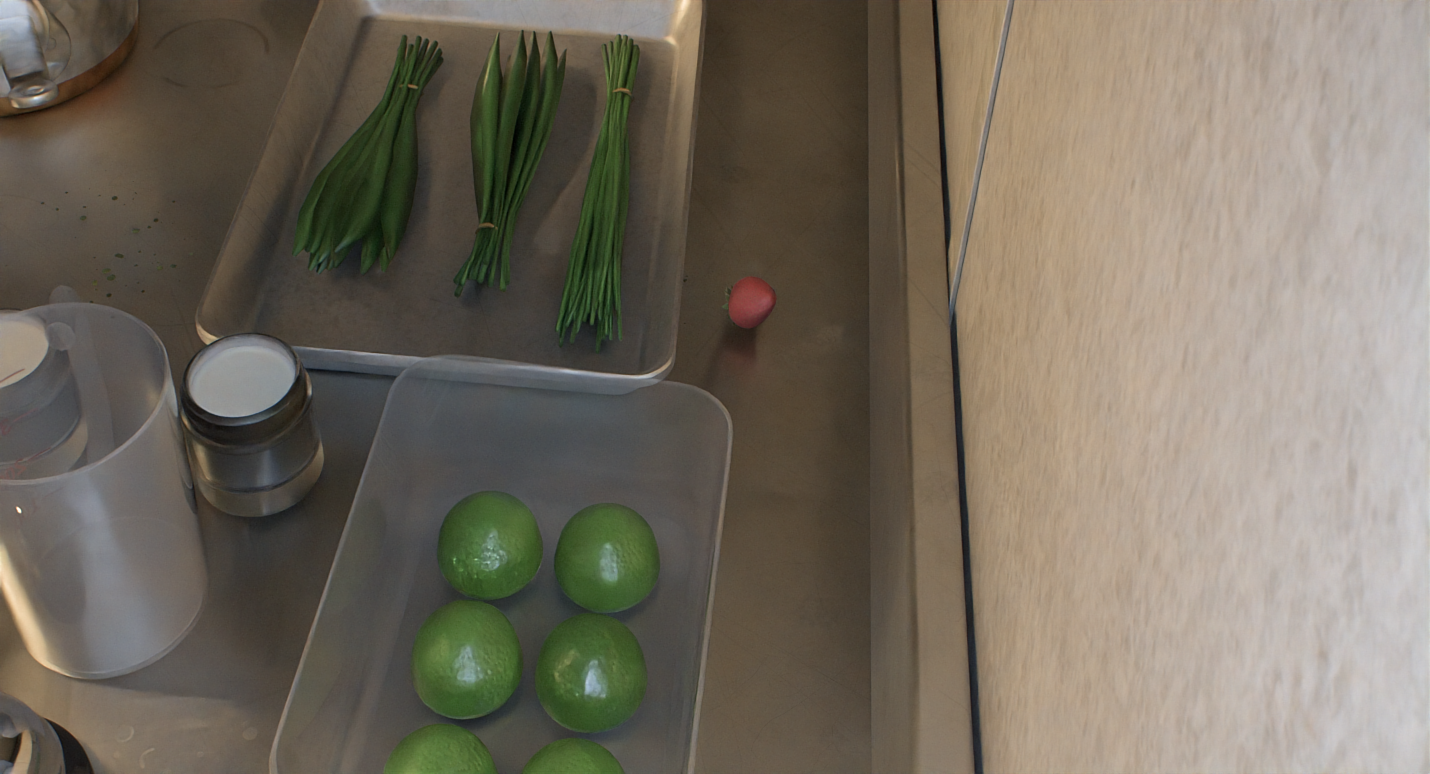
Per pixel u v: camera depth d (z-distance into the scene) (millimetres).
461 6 931
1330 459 225
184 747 598
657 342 736
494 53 878
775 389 742
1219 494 275
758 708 621
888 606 584
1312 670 226
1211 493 279
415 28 929
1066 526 396
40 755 551
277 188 802
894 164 699
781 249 810
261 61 901
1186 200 310
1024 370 470
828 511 692
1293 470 240
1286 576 239
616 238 785
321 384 730
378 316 761
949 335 617
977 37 629
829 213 832
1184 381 301
